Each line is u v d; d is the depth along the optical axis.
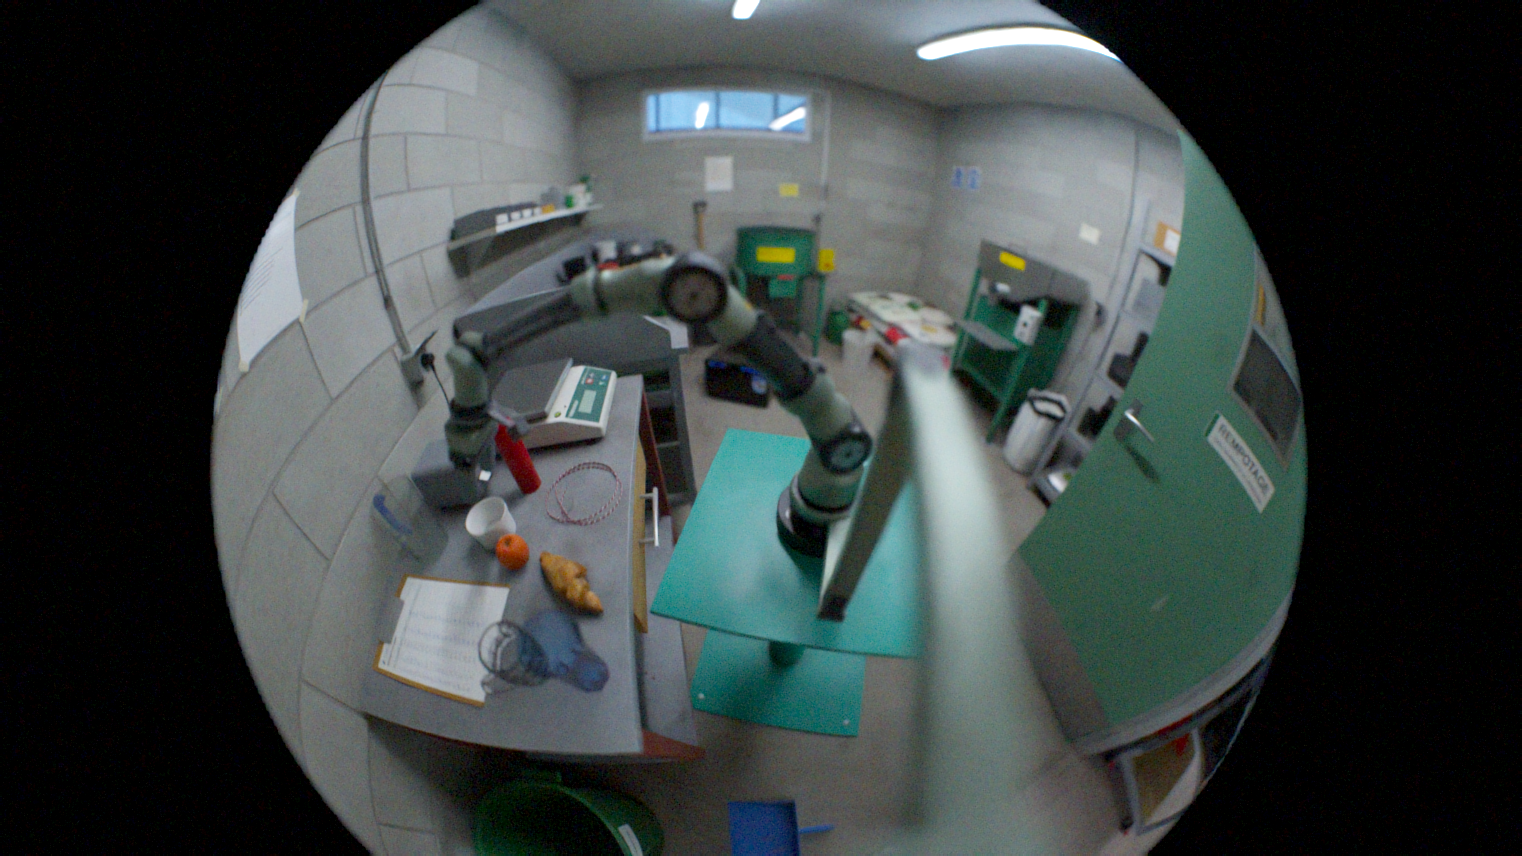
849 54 1.225
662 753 0.459
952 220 2.448
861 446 0.512
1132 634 0.649
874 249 2.948
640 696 0.916
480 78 0.442
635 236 2.438
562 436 0.765
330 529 0.335
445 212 0.629
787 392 0.450
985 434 2.289
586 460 0.756
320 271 0.237
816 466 0.579
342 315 0.344
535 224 1.338
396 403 0.570
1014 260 1.564
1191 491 0.481
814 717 1.049
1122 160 0.720
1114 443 0.759
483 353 0.329
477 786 0.485
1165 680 0.462
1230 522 0.335
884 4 0.536
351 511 0.403
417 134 0.341
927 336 2.454
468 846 0.303
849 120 2.010
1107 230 1.112
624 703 0.402
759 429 2.234
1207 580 0.396
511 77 0.624
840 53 1.230
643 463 0.933
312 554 0.274
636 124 1.797
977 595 0.095
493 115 0.659
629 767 0.889
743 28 0.956
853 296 3.134
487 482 0.665
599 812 0.463
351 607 0.349
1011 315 1.799
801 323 3.167
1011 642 0.082
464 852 0.274
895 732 0.996
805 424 0.497
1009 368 1.932
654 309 0.341
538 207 1.013
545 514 0.638
